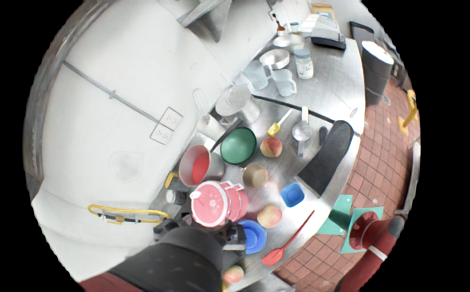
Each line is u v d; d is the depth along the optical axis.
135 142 0.469
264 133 0.508
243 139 0.546
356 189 0.596
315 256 0.561
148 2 0.168
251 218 0.395
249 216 0.403
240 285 0.257
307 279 0.431
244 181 0.390
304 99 0.443
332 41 0.340
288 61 0.525
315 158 0.328
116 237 0.531
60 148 0.176
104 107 0.310
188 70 0.480
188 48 0.420
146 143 0.510
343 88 0.321
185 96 0.537
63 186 0.196
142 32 0.258
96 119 0.301
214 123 0.551
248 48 0.604
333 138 0.301
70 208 0.224
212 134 0.572
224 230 0.155
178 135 0.609
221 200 0.322
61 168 0.188
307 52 0.342
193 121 0.630
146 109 0.445
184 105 0.556
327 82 0.384
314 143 0.363
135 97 0.389
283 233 0.304
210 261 0.065
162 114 0.505
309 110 0.415
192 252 0.068
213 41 0.465
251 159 0.498
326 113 0.361
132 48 0.275
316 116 0.408
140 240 0.726
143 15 0.205
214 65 0.544
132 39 0.251
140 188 0.575
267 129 0.507
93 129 0.303
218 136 0.599
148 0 0.159
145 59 0.337
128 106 0.377
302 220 0.288
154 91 0.432
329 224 0.646
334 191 0.259
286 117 0.471
